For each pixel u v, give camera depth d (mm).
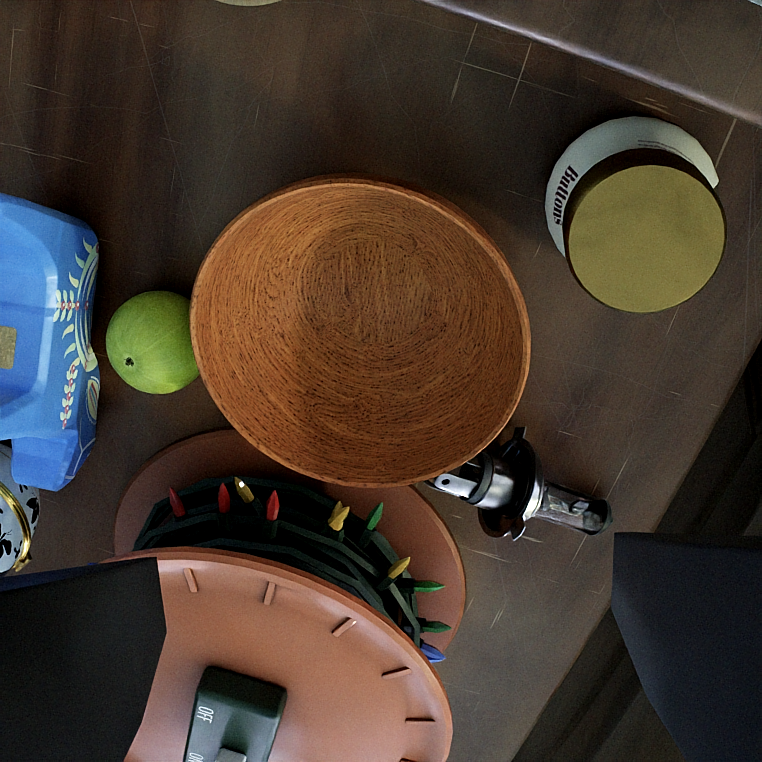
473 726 464
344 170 317
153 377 328
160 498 407
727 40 170
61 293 317
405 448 329
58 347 321
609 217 262
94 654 77
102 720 78
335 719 343
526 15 175
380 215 308
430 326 333
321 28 292
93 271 343
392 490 382
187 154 324
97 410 394
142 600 92
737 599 68
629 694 570
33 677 66
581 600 404
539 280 326
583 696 681
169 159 326
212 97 311
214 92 310
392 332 339
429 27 286
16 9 305
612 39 175
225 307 315
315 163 318
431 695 325
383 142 310
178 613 325
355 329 341
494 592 410
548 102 292
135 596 89
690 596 76
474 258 300
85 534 437
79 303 334
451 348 329
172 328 325
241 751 339
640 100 286
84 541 440
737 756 68
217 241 281
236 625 323
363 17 288
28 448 356
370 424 339
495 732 464
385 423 338
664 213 258
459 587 405
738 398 581
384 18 287
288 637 321
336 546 360
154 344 323
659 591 82
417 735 342
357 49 294
